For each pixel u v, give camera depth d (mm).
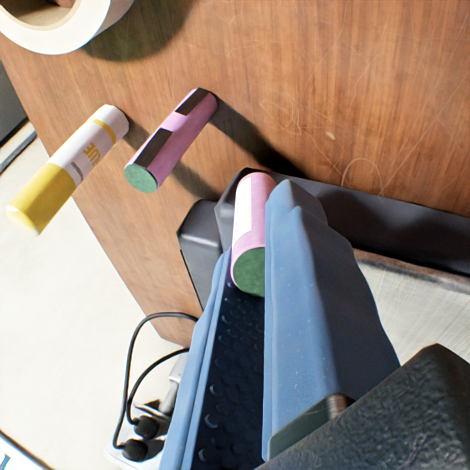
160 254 371
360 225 176
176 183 271
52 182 193
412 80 145
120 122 231
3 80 1005
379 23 132
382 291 167
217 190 259
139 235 357
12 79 246
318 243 77
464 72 131
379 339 57
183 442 65
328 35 146
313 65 160
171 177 267
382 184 198
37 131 288
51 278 736
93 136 215
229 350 88
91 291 706
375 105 163
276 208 109
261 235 111
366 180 200
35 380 595
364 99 163
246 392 80
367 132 177
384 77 150
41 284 728
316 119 183
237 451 65
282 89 177
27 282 735
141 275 435
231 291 112
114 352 622
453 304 153
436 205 192
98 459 504
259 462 66
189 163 248
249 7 149
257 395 81
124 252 403
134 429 469
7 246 808
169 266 384
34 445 518
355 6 130
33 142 1074
